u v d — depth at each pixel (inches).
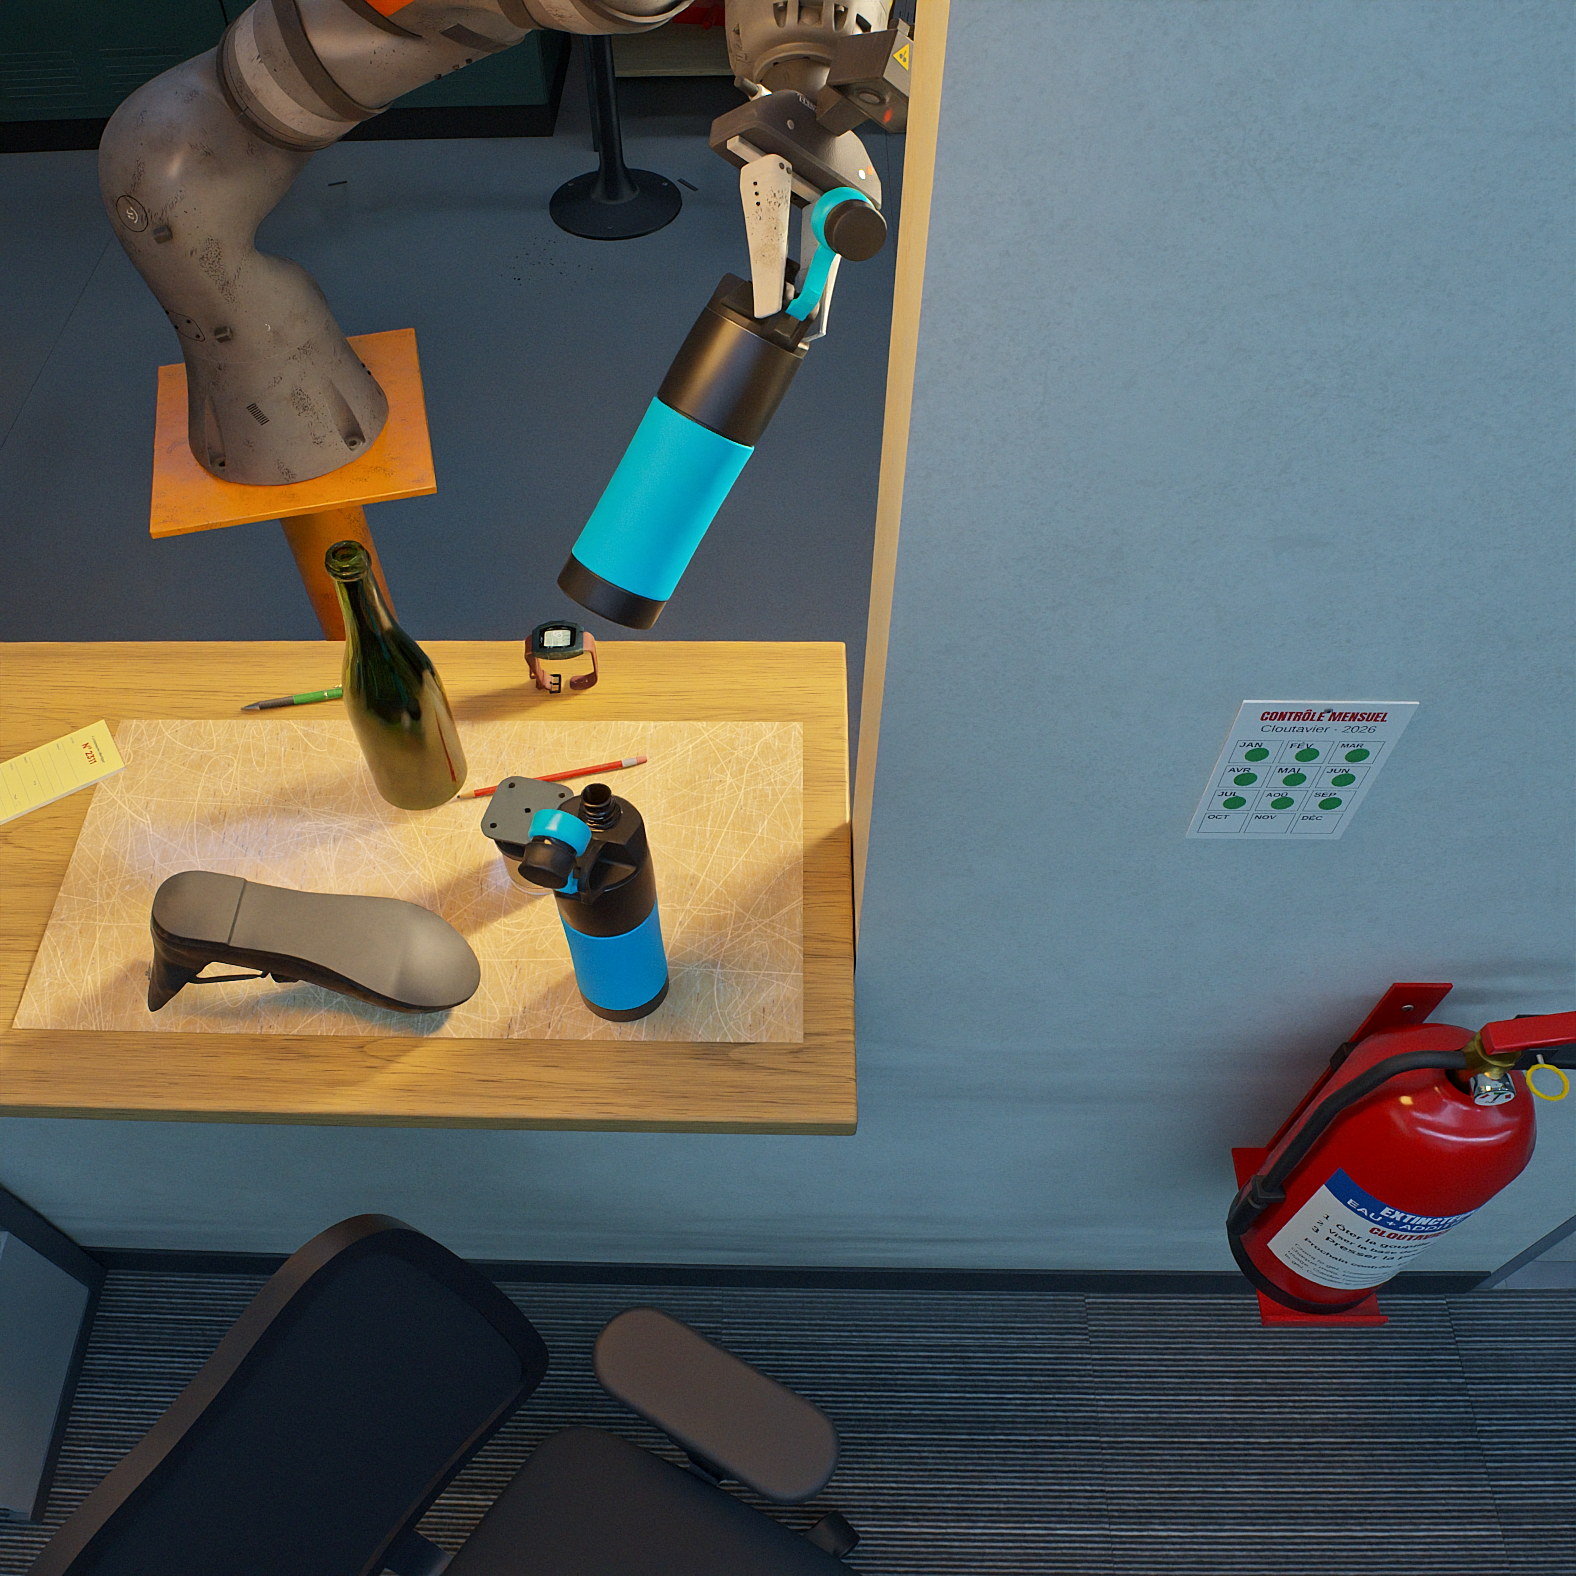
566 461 120.11
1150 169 23.69
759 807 50.74
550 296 134.40
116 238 142.88
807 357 127.83
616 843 38.60
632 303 133.39
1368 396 27.49
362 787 51.67
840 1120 43.74
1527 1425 73.15
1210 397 27.65
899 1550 70.56
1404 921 44.24
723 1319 77.66
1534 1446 72.51
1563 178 23.49
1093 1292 78.05
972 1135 59.77
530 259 138.20
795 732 52.73
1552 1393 74.06
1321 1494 71.53
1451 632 33.09
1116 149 23.41
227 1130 61.70
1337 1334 76.30
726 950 47.29
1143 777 38.22
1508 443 28.33
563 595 110.71
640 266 136.99
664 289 134.61
